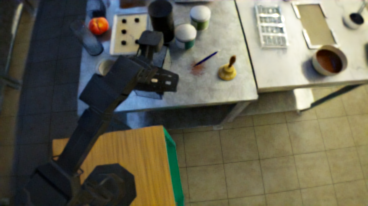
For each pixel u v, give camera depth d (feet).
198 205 5.159
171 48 3.186
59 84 6.296
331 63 3.022
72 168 1.182
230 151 5.555
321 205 5.035
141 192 2.513
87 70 3.118
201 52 3.151
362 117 5.710
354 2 3.419
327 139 5.555
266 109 5.204
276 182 5.265
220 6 3.419
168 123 5.167
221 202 5.165
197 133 5.728
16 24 6.310
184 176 5.393
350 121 5.687
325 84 3.054
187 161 5.509
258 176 5.331
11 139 5.795
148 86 1.522
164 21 2.689
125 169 2.575
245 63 3.078
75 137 1.192
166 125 5.154
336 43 3.135
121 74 1.133
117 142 2.710
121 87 1.131
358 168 5.277
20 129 5.884
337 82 3.003
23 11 7.306
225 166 5.440
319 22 3.281
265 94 5.325
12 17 6.217
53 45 6.755
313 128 5.664
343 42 3.162
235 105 3.364
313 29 3.239
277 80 2.984
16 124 5.935
